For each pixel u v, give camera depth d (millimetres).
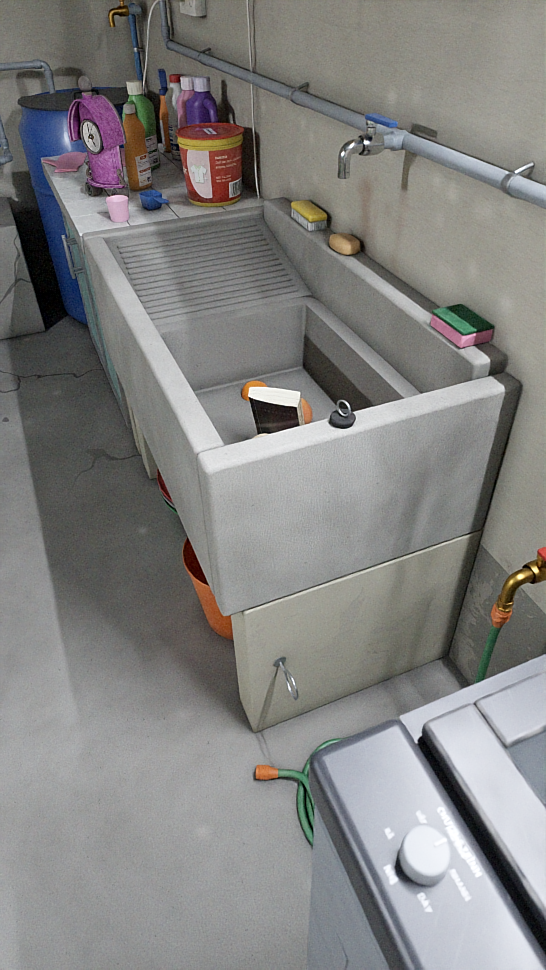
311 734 1465
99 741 1463
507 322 1080
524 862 432
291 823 1319
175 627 1702
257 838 1298
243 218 1789
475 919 416
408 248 1296
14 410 2514
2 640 1682
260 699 1383
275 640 1264
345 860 473
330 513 1089
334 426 994
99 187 1985
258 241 1742
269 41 1626
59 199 2043
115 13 2506
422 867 424
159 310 1543
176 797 1364
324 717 1497
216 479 939
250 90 1821
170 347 1523
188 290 1601
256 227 1779
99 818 1335
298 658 1340
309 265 1601
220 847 1287
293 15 1476
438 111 1099
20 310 2915
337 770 492
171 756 1433
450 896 426
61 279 2940
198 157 1791
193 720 1498
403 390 1279
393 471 1087
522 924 415
